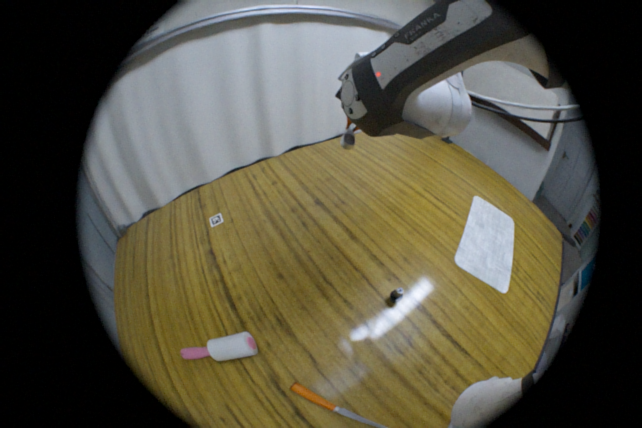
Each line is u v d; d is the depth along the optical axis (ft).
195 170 2.206
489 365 0.886
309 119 2.870
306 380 0.974
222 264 1.580
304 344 1.179
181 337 0.998
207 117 1.924
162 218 1.887
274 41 1.761
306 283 1.538
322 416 0.759
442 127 0.700
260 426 0.611
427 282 1.554
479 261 1.671
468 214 2.163
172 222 1.860
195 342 1.011
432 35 0.306
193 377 0.770
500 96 3.109
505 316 1.194
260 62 1.853
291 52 2.021
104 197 1.191
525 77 2.175
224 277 1.492
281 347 1.143
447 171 2.820
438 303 1.405
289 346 1.156
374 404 0.834
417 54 0.374
